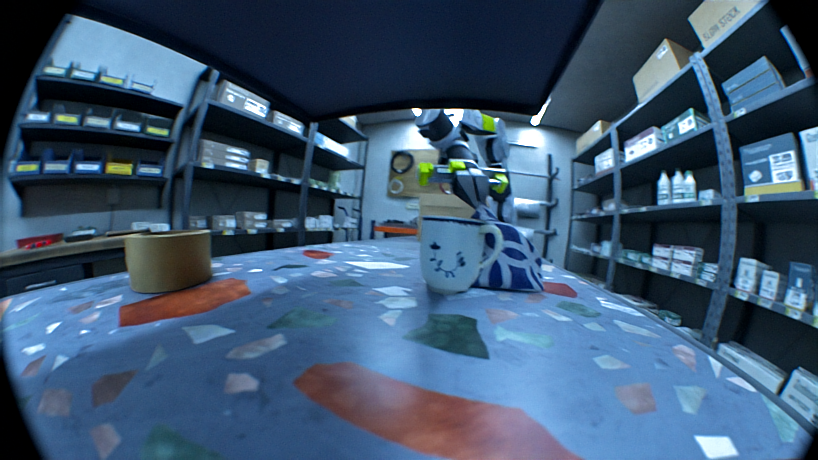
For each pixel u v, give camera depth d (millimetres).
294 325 108
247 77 144
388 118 2651
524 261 234
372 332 116
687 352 64
